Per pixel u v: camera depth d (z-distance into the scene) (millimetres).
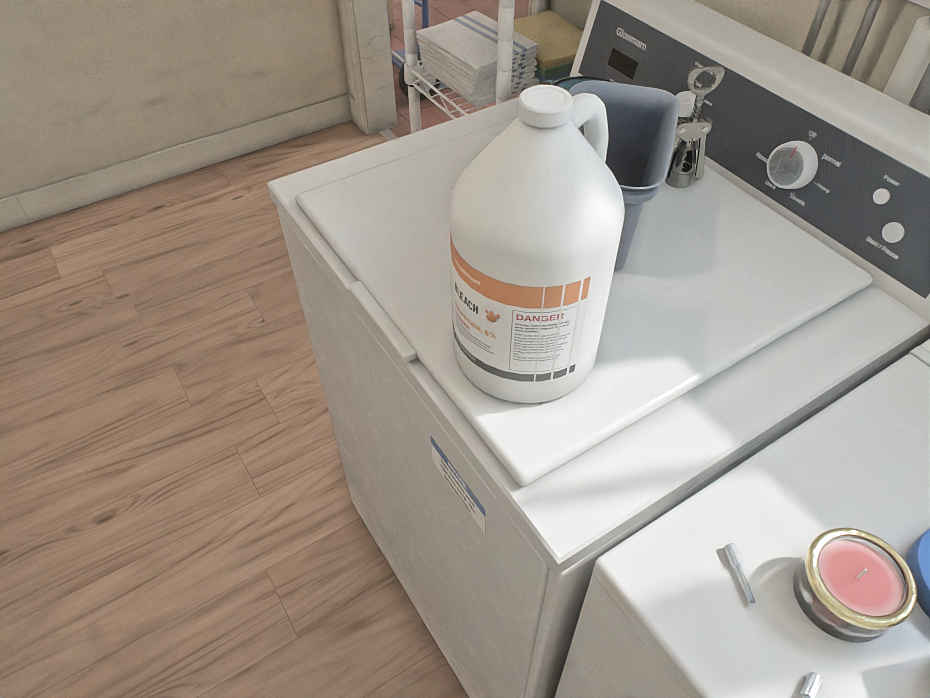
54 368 1972
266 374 1957
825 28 1032
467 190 588
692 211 925
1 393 1914
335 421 1374
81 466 1760
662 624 589
